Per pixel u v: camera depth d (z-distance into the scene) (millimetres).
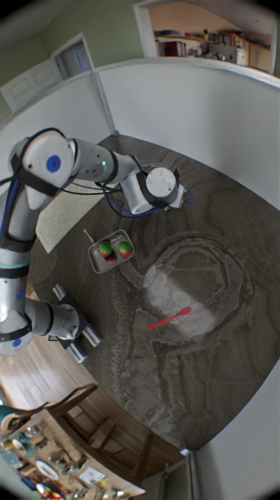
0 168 760
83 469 358
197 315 628
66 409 712
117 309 692
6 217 193
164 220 830
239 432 300
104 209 926
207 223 784
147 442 813
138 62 540
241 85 388
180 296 672
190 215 818
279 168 571
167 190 493
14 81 982
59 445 450
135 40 653
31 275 838
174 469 637
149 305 678
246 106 462
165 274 720
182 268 718
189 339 595
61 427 519
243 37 1013
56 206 1019
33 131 794
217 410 439
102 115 1115
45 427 492
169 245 771
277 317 544
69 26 516
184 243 763
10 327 258
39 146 185
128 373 573
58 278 799
